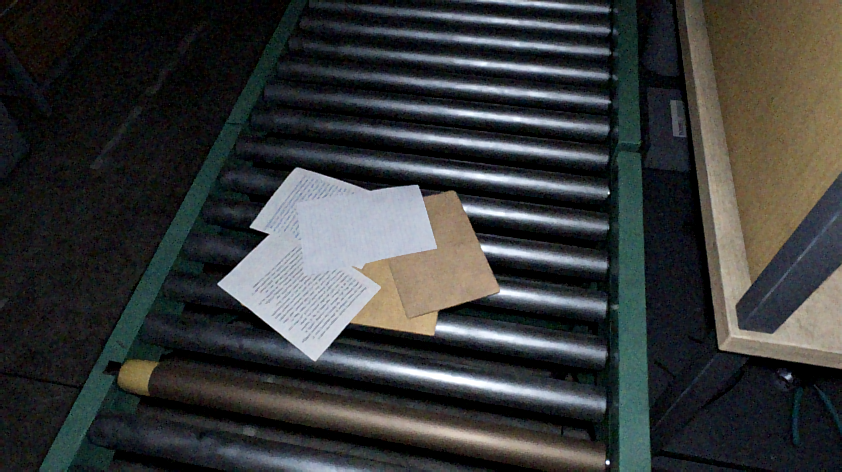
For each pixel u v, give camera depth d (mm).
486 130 2240
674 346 1440
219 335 858
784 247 628
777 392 1364
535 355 844
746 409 1341
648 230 1659
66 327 1757
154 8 2801
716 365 871
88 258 1911
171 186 2097
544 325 1315
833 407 1323
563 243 1908
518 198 2029
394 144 1107
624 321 804
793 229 663
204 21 2725
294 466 749
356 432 787
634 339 788
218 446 766
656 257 1602
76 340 1729
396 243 932
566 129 1099
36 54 2262
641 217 904
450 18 1306
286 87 1169
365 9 1330
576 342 836
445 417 783
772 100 765
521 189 1022
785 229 681
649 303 1515
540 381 806
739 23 924
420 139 1088
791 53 729
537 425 1549
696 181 1768
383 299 880
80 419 798
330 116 1116
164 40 2641
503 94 1158
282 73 1222
